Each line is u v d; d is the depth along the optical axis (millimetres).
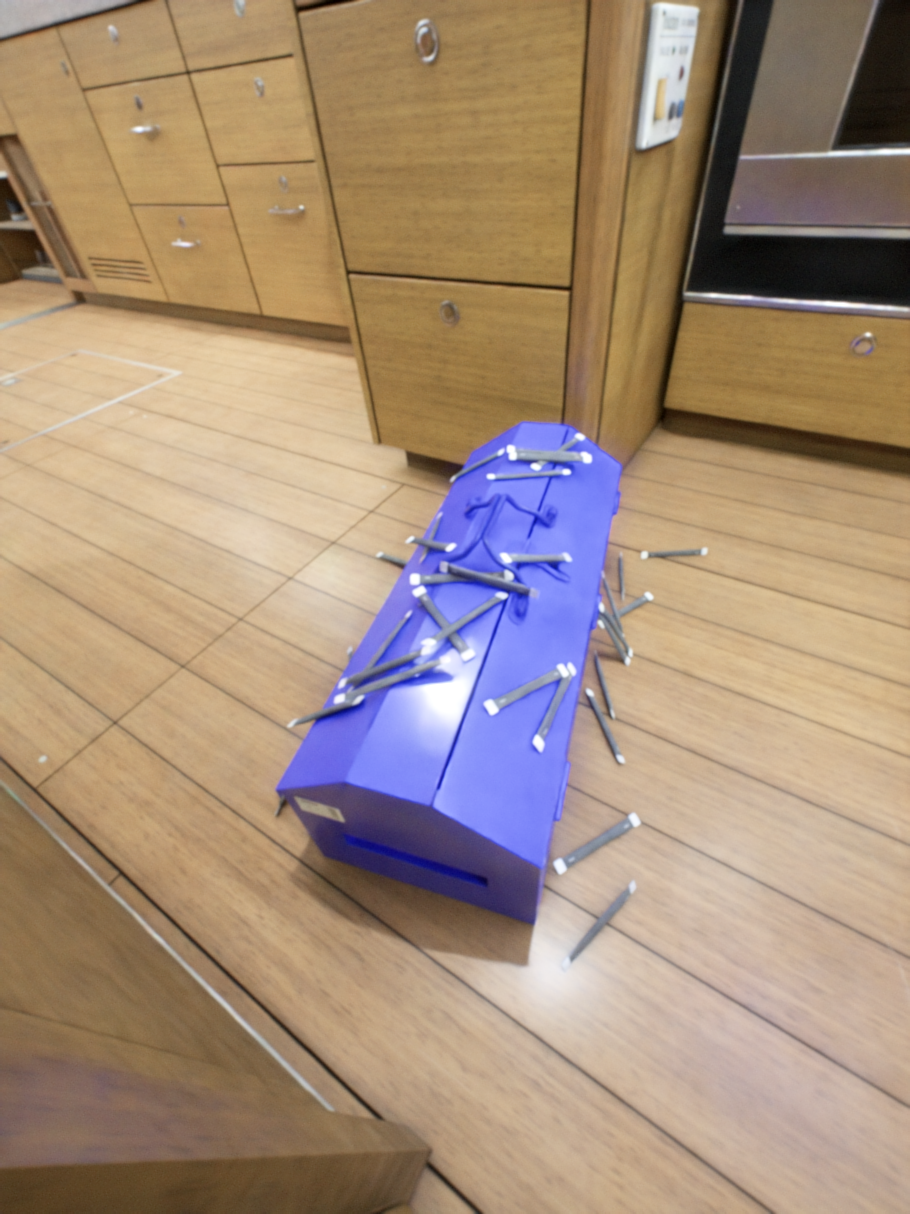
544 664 533
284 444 1344
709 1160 412
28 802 678
